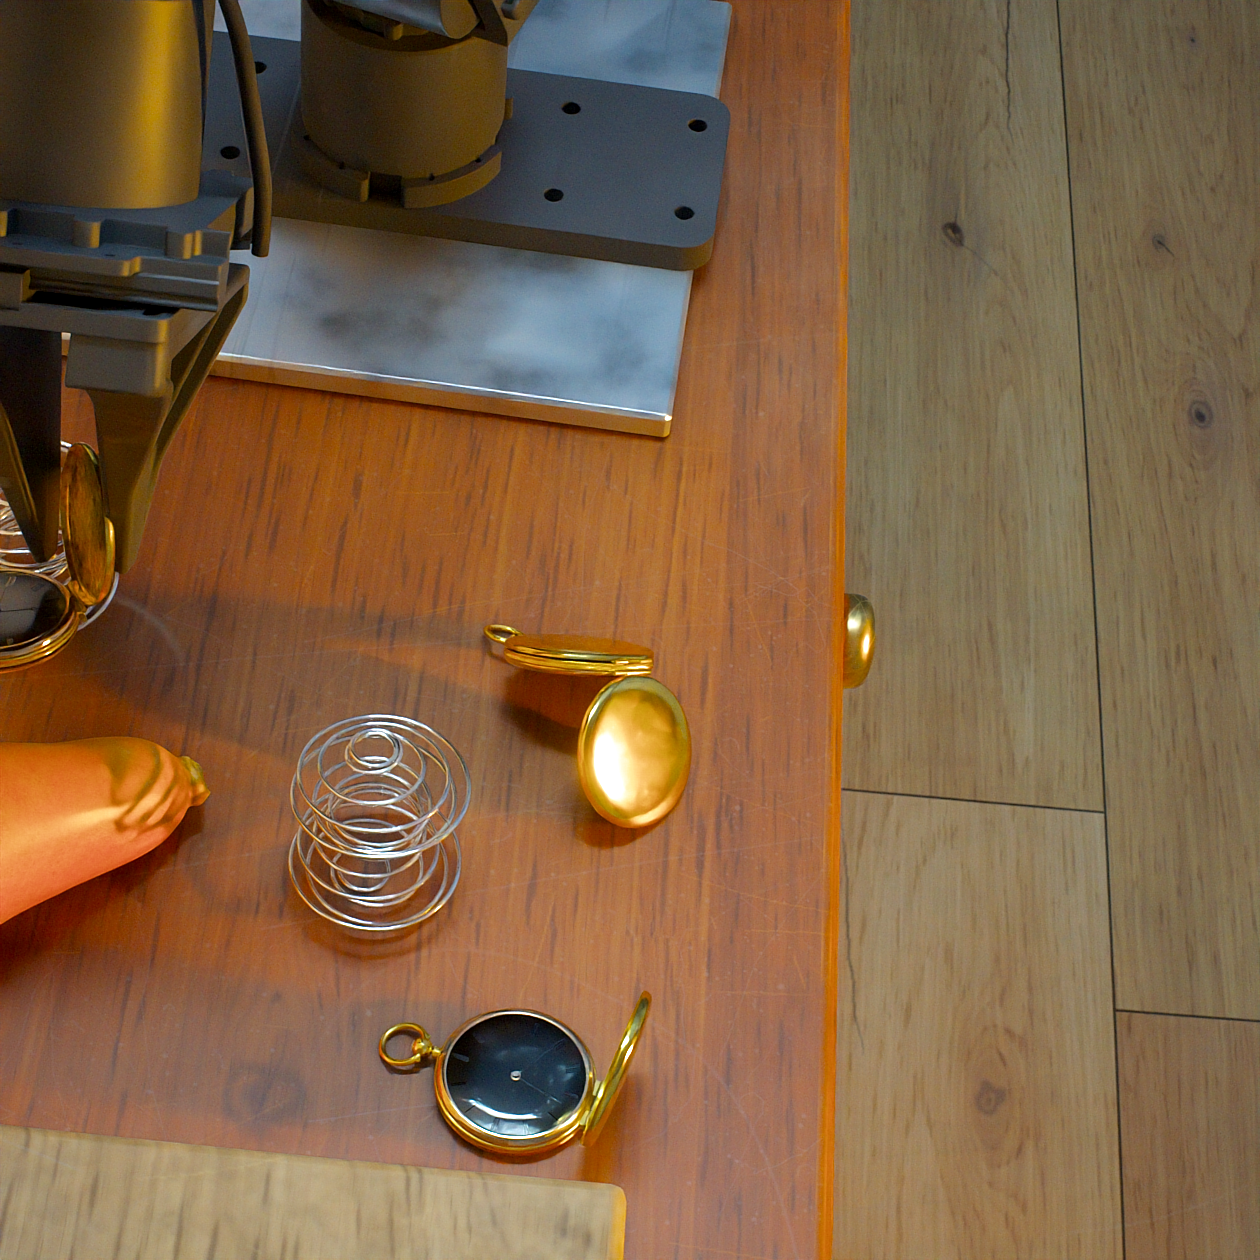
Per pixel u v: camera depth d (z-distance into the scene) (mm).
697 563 816
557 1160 698
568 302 861
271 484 822
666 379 845
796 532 826
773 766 775
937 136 2150
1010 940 1719
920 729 1810
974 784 1787
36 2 595
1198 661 1860
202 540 808
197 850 745
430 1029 718
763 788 770
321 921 735
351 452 832
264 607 795
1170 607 1886
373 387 840
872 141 2141
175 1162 492
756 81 944
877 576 1883
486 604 802
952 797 1780
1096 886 1747
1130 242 2096
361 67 830
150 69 606
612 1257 488
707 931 742
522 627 798
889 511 1918
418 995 723
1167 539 1922
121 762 721
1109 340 2032
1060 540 1914
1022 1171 1623
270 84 896
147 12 601
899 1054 1665
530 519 822
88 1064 704
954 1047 1670
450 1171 496
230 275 675
